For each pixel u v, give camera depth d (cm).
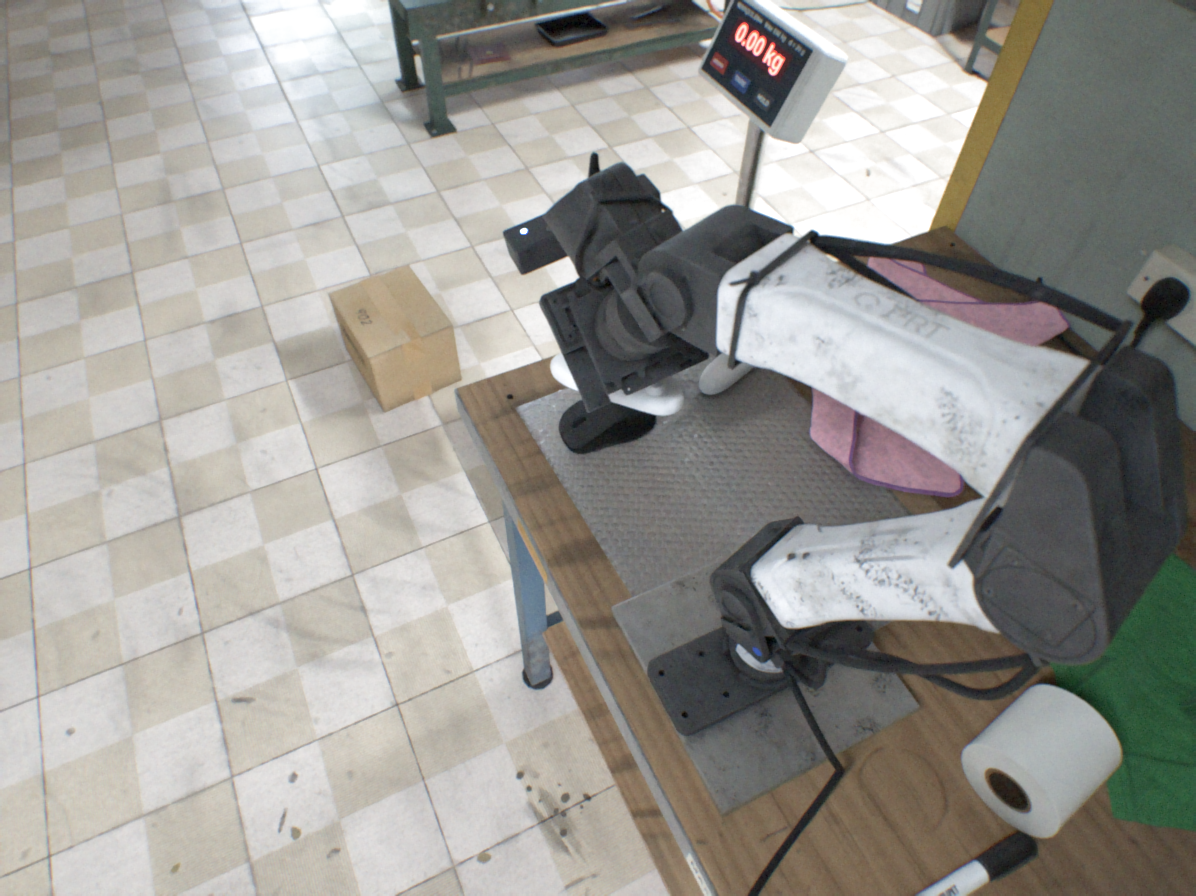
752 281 42.3
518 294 222.1
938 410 37.9
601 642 72.8
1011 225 104.0
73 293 219.7
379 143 269.1
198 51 308.9
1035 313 100.8
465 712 148.8
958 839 62.7
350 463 184.5
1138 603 74.4
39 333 209.7
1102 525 33.0
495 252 233.5
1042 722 60.9
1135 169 86.7
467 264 229.9
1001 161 102.0
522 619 131.0
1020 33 93.3
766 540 61.9
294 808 137.6
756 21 126.0
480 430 88.2
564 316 64.2
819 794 63.1
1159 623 73.2
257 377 201.0
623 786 120.2
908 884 60.7
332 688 151.1
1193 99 78.9
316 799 138.6
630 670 71.2
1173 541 38.1
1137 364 35.4
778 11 124.9
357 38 317.1
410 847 134.1
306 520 174.6
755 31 126.2
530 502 82.3
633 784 120.4
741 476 84.8
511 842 134.9
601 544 79.3
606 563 78.0
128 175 255.6
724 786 63.8
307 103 284.9
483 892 130.1
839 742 66.2
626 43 286.3
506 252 233.6
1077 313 37.4
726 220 47.2
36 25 322.4
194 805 137.5
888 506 82.7
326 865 132.1
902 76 305.0
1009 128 99.3
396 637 157.9
